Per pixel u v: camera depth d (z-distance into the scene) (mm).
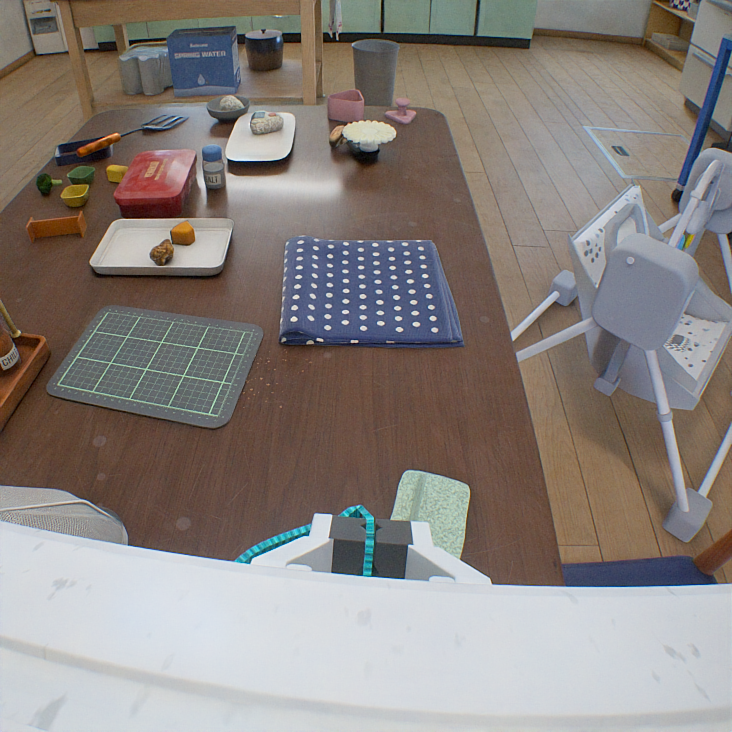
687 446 1371
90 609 90
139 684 76
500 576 473
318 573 107
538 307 1795
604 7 4370
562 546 1206
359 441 605
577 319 1800
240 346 726
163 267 839
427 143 1171
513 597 95
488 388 648
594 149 2794
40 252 933
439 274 812
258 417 639
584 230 1281
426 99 3402
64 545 111
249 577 103
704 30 2909
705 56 2931
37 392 686
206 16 2664
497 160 2717
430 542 136
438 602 95
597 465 1365
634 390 1263
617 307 1063
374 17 4296
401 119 1254
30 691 71
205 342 736
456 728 67
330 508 544
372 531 148
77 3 2686
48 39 4828
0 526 117
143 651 80
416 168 1083
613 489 1304
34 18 4804
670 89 3564
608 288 1062
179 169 1020
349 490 559
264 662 79
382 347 713
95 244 940
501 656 79
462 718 67
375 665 78
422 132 1216
